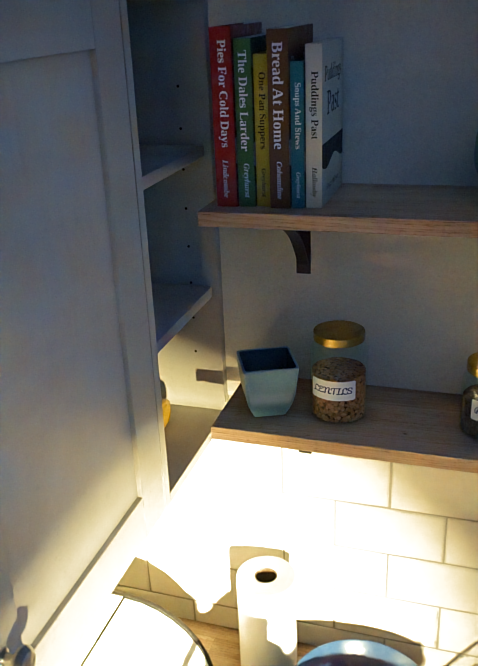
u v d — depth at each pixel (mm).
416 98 1124
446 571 1416
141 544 1090
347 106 1159
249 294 1329
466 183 1147
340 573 1495
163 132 1246
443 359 1262
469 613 1439
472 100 1101
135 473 1068
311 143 1034
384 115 1147
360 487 1407
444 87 1106
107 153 899
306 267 1273
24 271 769
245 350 1256
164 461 1147
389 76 1124
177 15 1168
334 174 1130
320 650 1461
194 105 1213
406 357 1282
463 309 1220
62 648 892
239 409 1261
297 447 1178
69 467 889
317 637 1575
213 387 1401
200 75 1191
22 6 717
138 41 1202
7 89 719
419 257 1211
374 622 1514
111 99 898
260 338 1355
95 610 966
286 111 1020
